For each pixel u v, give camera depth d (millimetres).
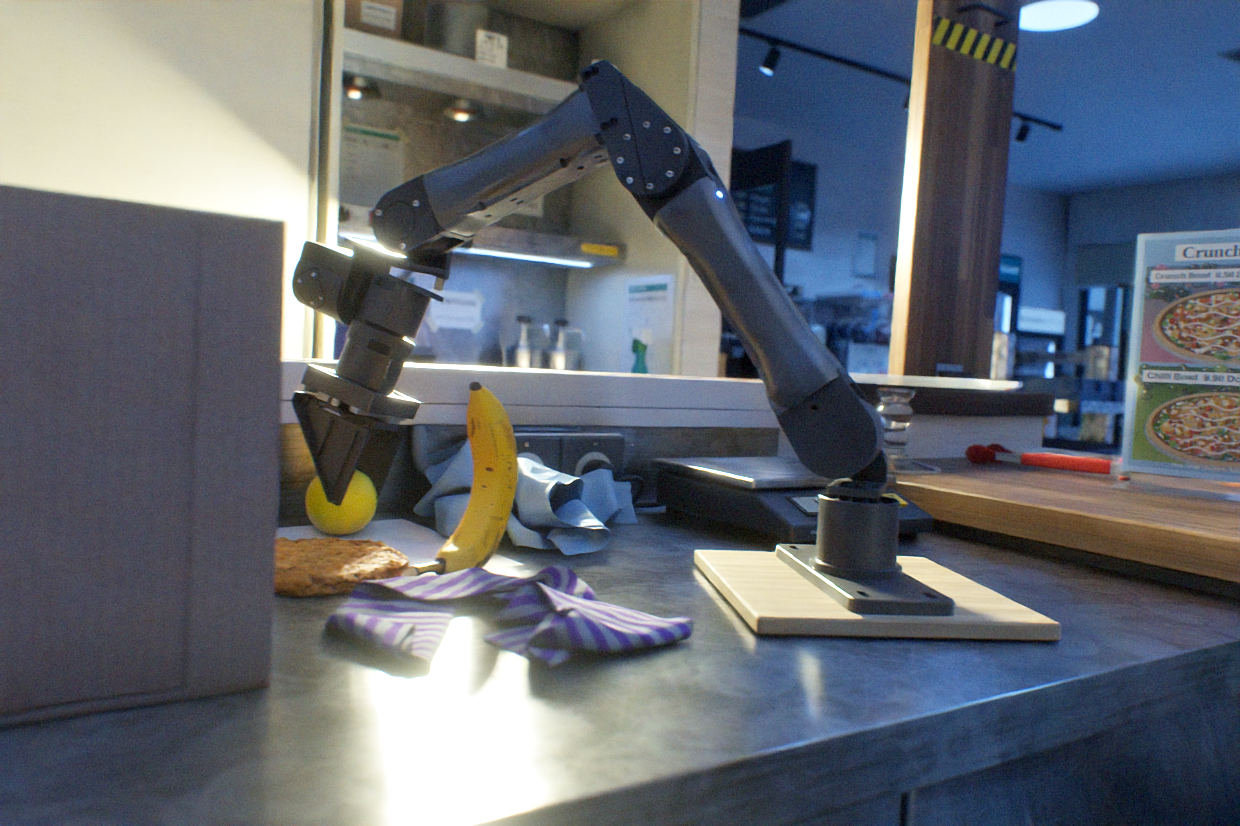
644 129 732
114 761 382
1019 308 6520
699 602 686
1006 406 1542
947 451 1499
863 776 462
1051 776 591
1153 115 5438
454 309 2618
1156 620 710
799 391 705
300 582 639
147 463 434
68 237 410
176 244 435
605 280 2626
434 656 528
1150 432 1157
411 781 378
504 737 426
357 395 817
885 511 694
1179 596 798
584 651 556
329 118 1848
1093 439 2861
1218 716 705
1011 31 1678
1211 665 649
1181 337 1135
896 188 6733
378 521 942
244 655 463
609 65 742
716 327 2401
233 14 1733
